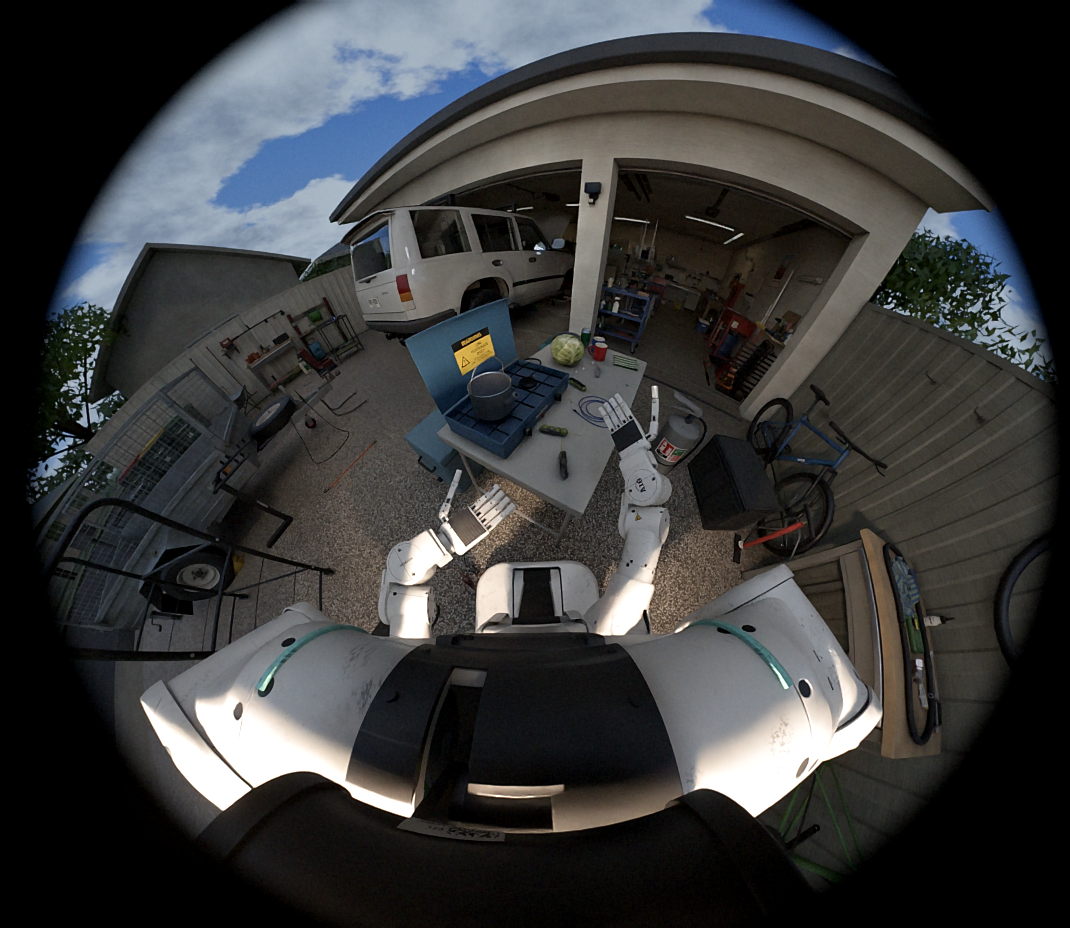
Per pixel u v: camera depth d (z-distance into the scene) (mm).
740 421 1980
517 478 655
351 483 1367
